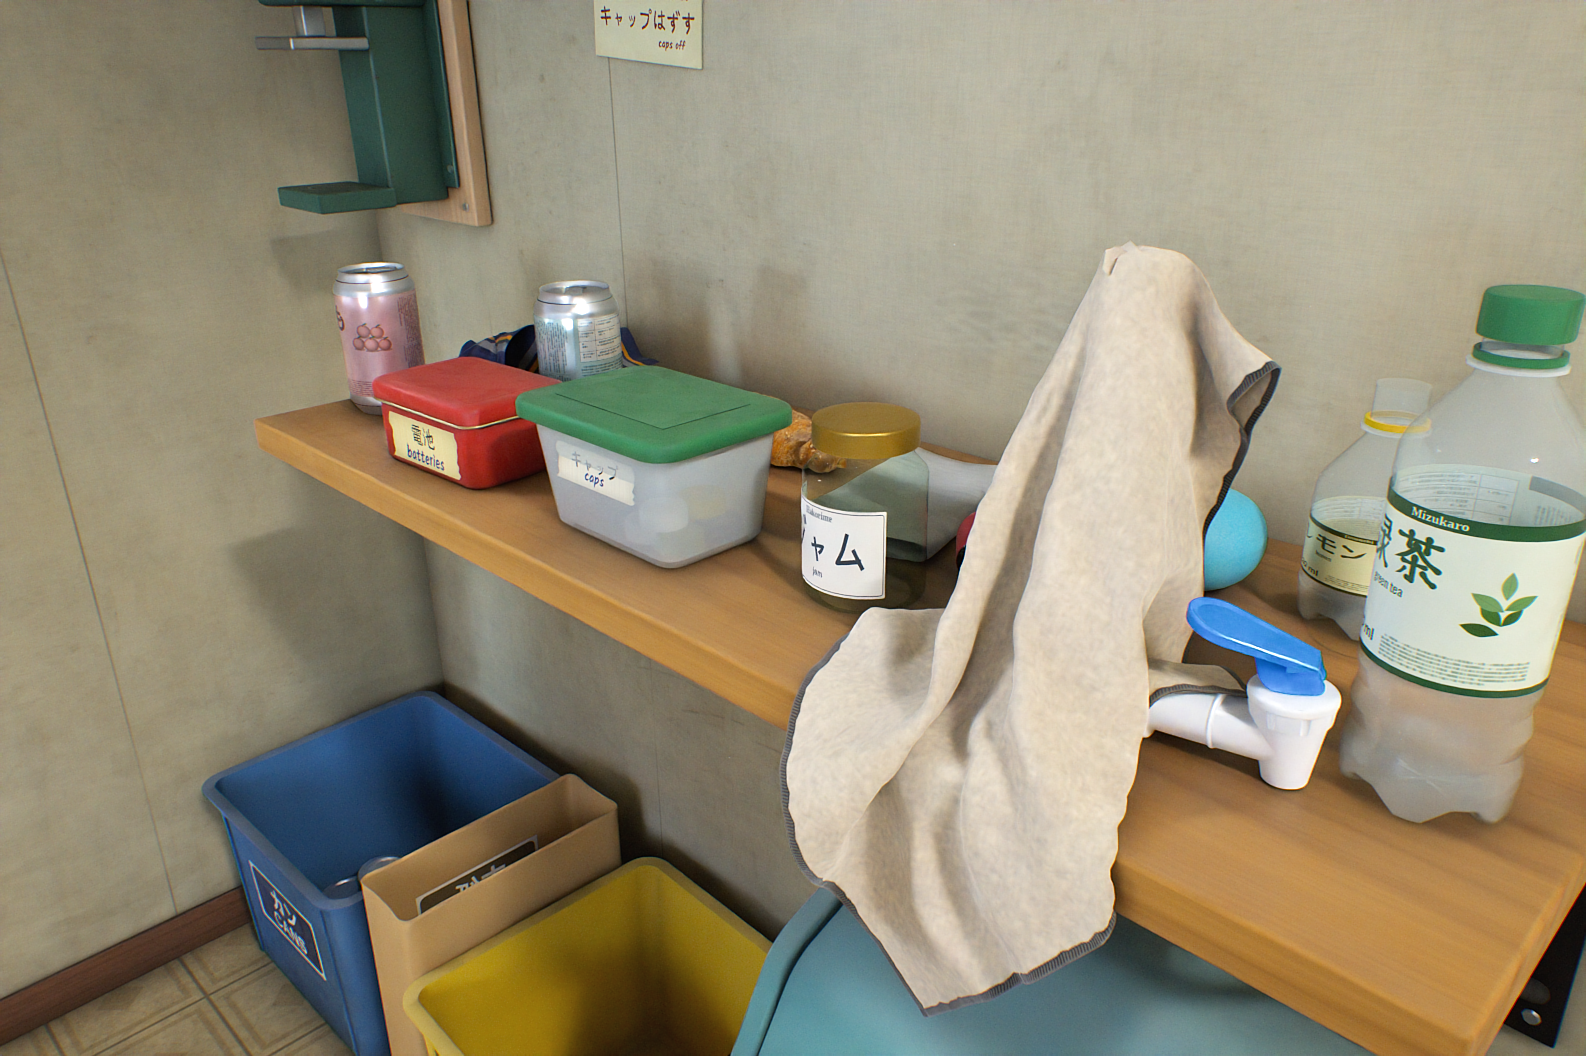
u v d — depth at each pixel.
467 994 1.231
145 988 1.525
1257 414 0.531
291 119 1.401
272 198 1.409
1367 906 0.439
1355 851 0.468
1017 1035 0.675
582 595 0.707
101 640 1.405
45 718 1.385
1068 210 0.797
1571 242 0.602
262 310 1.434
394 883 1.285
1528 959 0.427
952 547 0.747
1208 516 0.580
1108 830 0.471
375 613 1.649
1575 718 0.556
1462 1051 0.387
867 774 0.532
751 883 1.312
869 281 0.941
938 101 0.847
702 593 0.690
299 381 1.488
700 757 1.315
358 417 1.021
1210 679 0.525
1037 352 0.846
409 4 1.226
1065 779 0.485
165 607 1.446
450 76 1.250
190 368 1.394
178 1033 1.455
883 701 0.571
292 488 1.518
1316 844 0.472
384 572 1.642
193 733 1.512
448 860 1.329
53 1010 1.476
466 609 1.637
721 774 1.294
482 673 1.658
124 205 1.303
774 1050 0.744
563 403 0.740
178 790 1.518
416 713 1.682
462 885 1.353
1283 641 0.494
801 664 0.610
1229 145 0.709
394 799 1.687
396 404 0.876
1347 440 0.707
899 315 0.929
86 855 1.460
